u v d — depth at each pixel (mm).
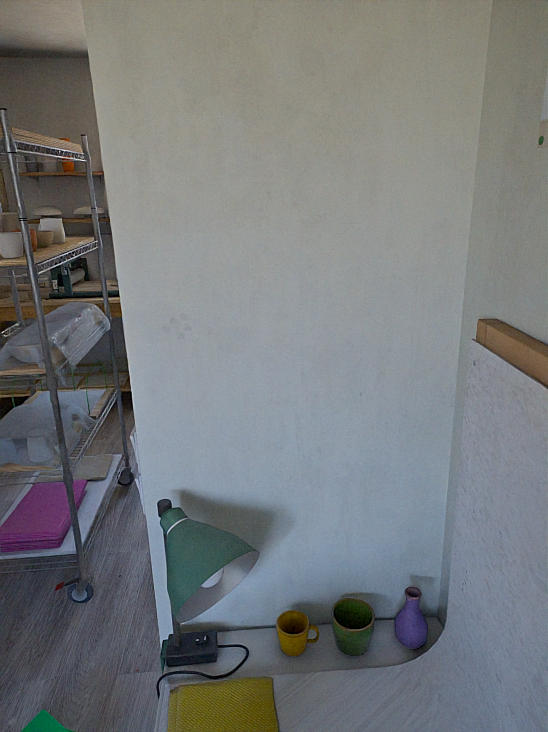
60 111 3921
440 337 901
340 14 744
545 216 640
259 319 872
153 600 2187
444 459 976
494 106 754
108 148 778
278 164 799
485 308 805
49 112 3919
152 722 1703
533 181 663
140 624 2072
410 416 944
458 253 858
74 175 3970
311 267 850
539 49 642
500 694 746
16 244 1835
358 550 1027
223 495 971
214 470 953
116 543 2539
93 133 3979
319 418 934
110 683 1837
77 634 2039
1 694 1818
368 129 792
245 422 928
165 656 973
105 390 2761
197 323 867
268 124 781
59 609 2161
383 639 1024
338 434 947
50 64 3827
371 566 1040
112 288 3799
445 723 845
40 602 2201
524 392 636
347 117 785
